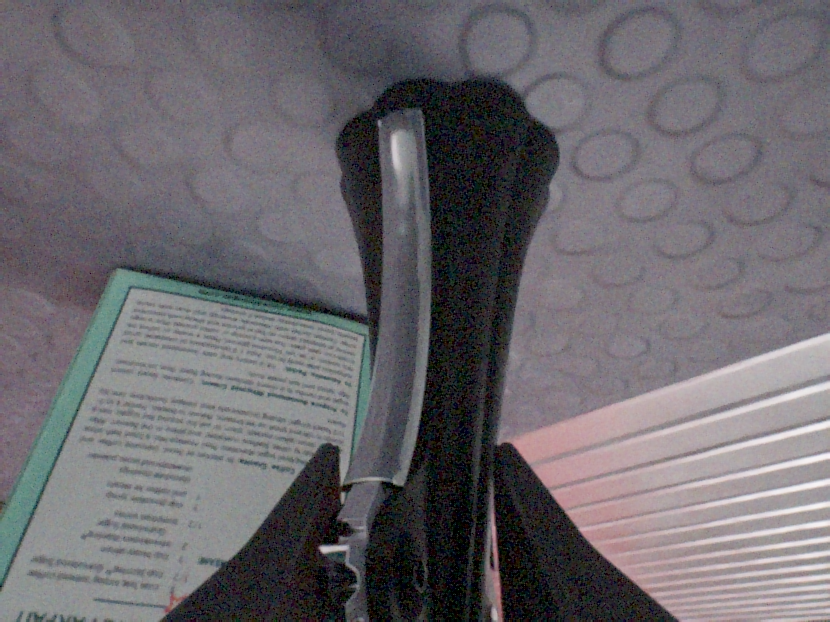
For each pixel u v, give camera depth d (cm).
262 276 19.1
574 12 11.6
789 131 13.5
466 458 9.6
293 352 18.7
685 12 11.5
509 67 12.6
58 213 17.2
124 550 14.4
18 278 20.0
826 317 19.1
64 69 13.3
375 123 13.3
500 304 11.5
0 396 27.9
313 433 17.5
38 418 29.7
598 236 16.7
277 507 7.5
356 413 18.4
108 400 16.4
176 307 18.5
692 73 12.5
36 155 15.5
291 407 17.7
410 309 10.3
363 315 20.6
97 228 17.7
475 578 8.9
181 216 17.0
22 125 14.7
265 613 5.7
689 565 46.7
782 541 40.0
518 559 7.5
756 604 57.2
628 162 14.5
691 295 18.6
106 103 14.0
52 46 12.9
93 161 15.5
